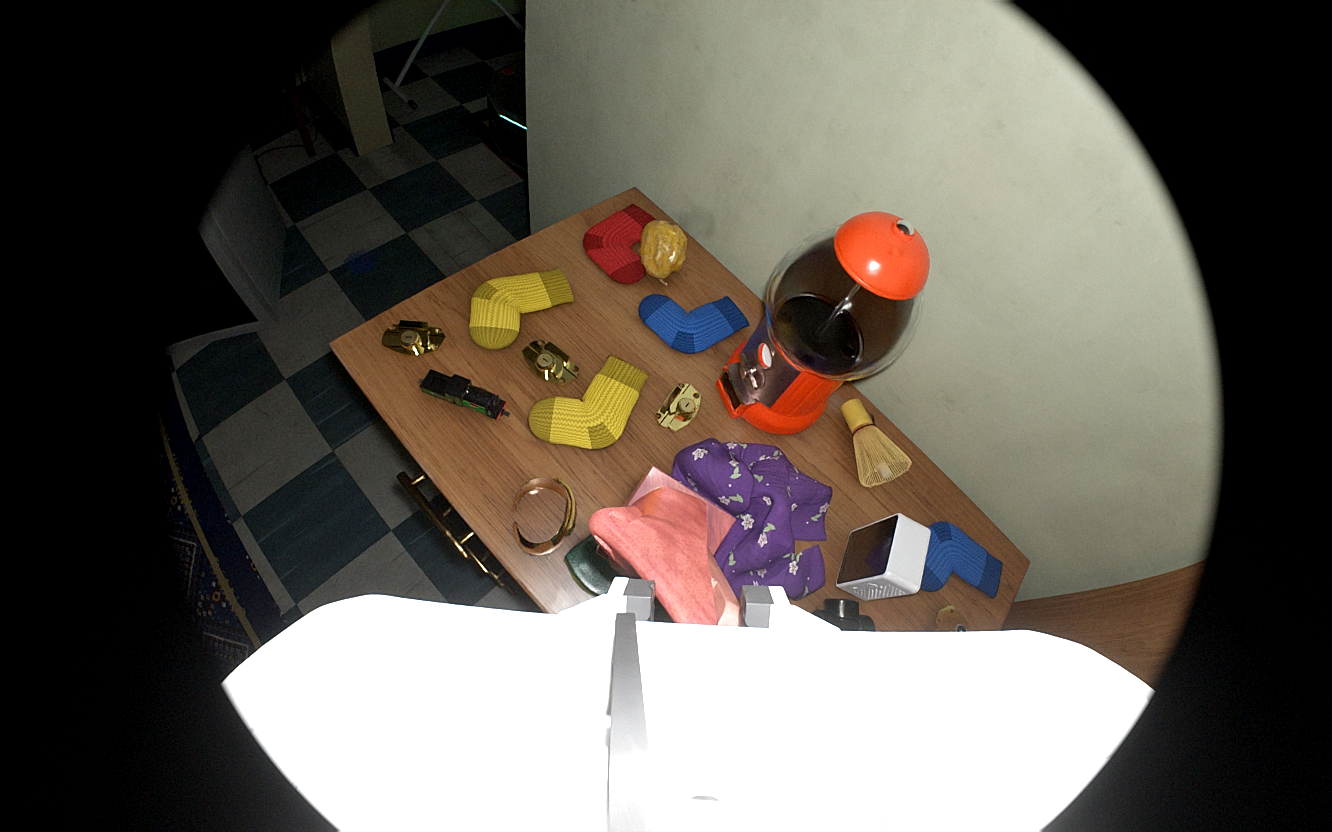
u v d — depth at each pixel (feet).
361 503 3.890
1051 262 1.296
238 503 3.584
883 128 1.407
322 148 5.385
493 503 1.512
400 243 5.073
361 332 1.634
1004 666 0.320
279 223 4.524
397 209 5.258
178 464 3.502
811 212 1.789
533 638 0.341
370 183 5.325
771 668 0.321
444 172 5.670
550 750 0.241
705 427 1.826
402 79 6.045
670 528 0.689
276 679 0.248
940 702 0.282
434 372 1.590
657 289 2.054
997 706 0.274
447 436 1.563
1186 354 1.127
